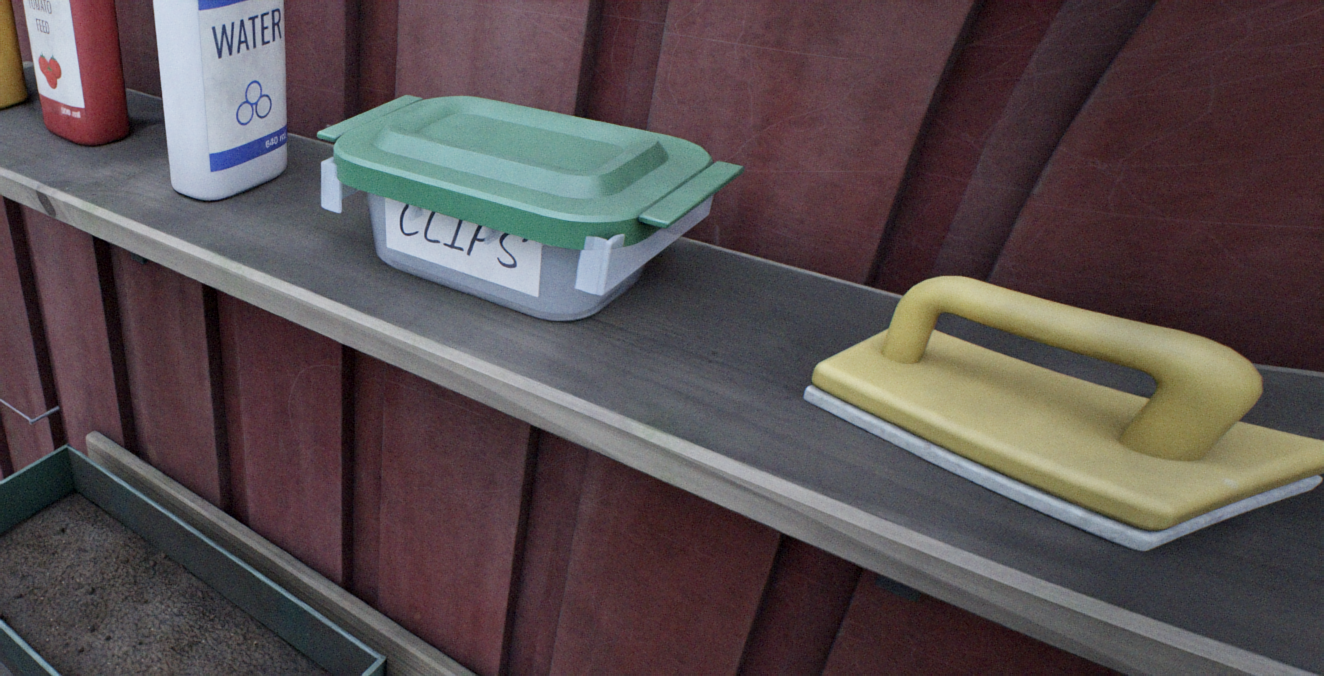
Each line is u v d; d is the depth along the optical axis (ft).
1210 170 1.311
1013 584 1.041
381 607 2.967
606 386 1.372
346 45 2.168
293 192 2.039
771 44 1.546
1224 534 1.095
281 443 2.981
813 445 1.237
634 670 2.322
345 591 3.016
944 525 1.105
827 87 1.516
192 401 3.252
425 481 2.577
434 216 1.563
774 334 1.465
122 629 3.067
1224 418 1.066
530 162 1.447
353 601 2.980
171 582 3.243
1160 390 1.085
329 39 2.184
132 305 3.270
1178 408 1.074
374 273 1.704
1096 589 1.026
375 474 2.810
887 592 1.792
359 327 1.584
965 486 1.159
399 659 2.877
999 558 1.061
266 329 2.793
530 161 1.450
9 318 4.001
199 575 3.237
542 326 1.520
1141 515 1.052
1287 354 1.352
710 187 1.398
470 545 2.557
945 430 1.167
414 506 2.653
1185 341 1.065
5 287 3.905
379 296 1.632
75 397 3.868
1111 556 1.063
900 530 1.102
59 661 2.990
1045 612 1.033
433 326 1.538
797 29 1.512
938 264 1.567
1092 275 1.405
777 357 1.410
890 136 1.485
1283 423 1.248
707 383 1.365
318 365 2.692
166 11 1.837
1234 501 1.081
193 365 3.154
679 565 2.099
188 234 1.886
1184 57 1.286
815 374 1.291
